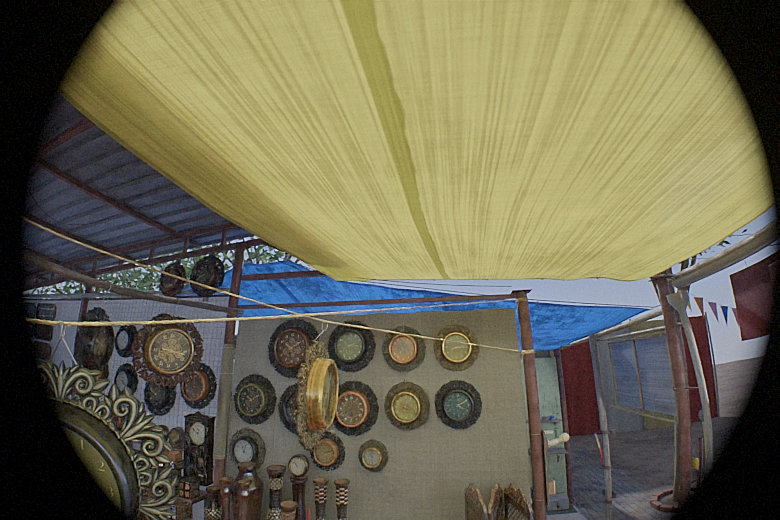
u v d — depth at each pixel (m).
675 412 2.358
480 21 0.556
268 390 2.670
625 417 8.841
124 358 3.023
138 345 1.956
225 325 2.938
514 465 2.203
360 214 1.477
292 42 0.629
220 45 0.641
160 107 0.864
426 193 1.234
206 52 0.661
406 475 2.302
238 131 0.950
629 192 1.140
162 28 0.594
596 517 3.988
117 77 0.745
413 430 2.393
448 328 2.547
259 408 2.552
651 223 1.386
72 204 2.602
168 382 2.057
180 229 3.340
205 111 0.868
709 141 0.819
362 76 0.709
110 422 0.463
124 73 0.730
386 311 3.385
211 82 0.754
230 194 1.409
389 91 0.749
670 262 1.984
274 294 3.706
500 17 0.543
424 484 2.263
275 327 2.831
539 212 1.334
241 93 0.788
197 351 2.253
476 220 1.442
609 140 0.861
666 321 2.316
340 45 0.631
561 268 2.158
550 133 0.854
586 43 0.574
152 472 0.483
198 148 1.067
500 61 0.640
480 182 1.130
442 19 0.559
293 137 0.958
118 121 0.952
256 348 2.802
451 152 0.971
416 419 2.388
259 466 2.487
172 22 0.580
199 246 3.693
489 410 2.348
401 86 0.731
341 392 2.568
